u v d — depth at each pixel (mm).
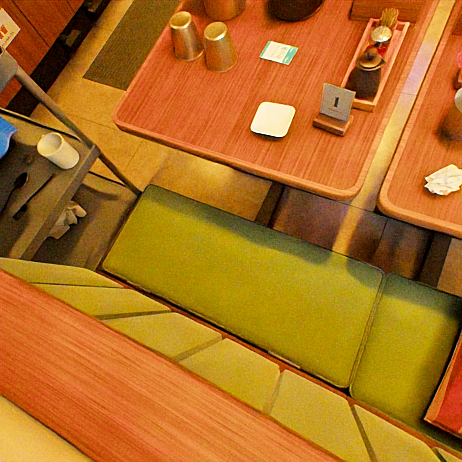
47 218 992
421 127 649
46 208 1028
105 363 414
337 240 1330
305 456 345
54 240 1390
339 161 655
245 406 373
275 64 770
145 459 370
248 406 379
